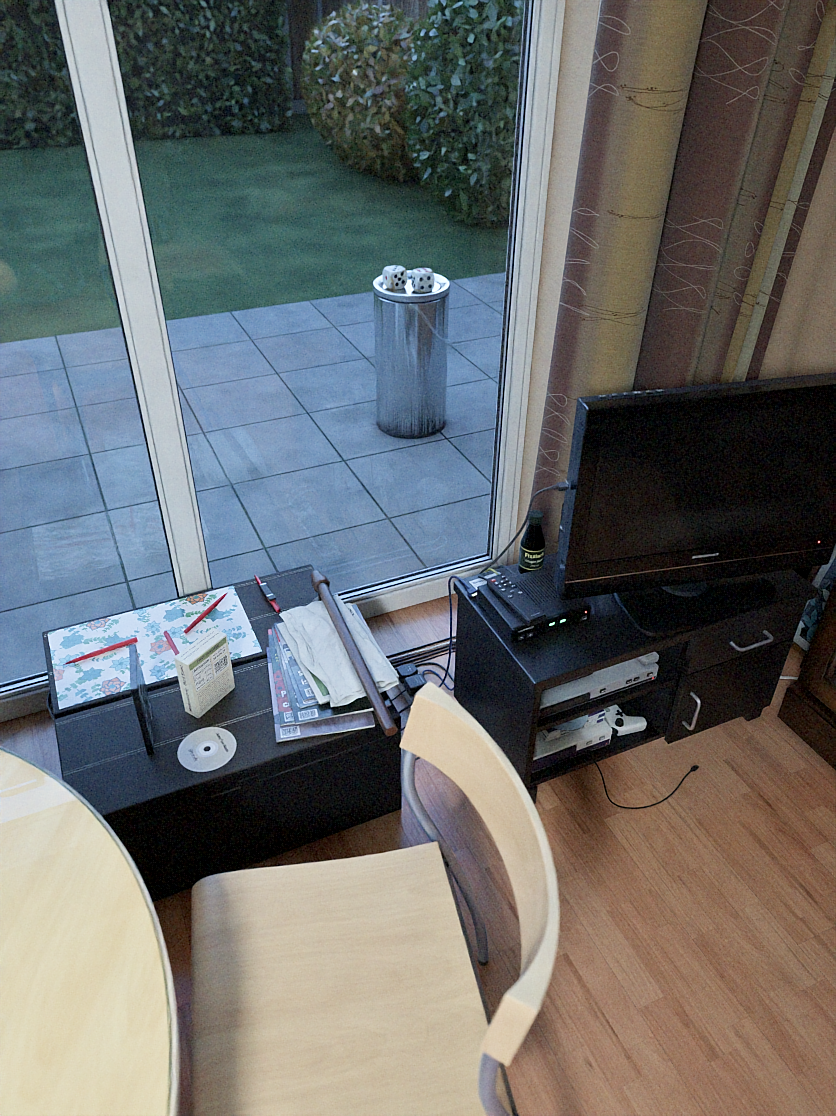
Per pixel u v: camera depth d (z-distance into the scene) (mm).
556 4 1847
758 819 2022
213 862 1850
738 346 2132
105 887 1041
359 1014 1207
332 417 3705
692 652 1944
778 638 2067
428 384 3426
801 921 1815
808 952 1761
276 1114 1092
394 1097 1125
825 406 1719
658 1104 1532
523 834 1119
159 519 3045
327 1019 1196
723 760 2166
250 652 2011
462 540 2950
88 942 984
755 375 2218
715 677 2044
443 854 1469
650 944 1770
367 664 1917
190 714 1850
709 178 1868
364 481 3268
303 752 1779
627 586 1887
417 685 2281
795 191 1925
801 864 1926
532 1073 1570
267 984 1225
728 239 2014
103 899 1028
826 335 2448
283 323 4604
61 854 1078
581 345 2068
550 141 2002
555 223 2071
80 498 3155
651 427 1657
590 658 1813
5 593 2697
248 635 2060
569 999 1678
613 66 1712
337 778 1872
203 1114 1092
